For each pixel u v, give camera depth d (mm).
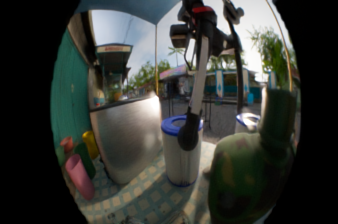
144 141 201
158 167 217
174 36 141
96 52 843
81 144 90
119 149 128
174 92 12673
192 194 128
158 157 262
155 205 103
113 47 1184
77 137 563
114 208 54
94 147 169
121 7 510
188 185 150
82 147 92
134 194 115
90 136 156
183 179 147
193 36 147
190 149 117
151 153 225
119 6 468
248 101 3751
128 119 156
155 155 245
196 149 142
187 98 6907
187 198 120
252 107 3360
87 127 1295
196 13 123
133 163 155
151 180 168
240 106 343
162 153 283
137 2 558
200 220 65
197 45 137
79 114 832
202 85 107
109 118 114
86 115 1329
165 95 11589
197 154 149
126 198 96
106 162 101
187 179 149
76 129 571
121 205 72
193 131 108
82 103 1076
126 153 142
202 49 113
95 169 112
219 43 124
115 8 457
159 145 281
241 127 129
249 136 54
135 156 164
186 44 161
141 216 69
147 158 204
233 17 208
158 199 118
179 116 215
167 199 120
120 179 117
